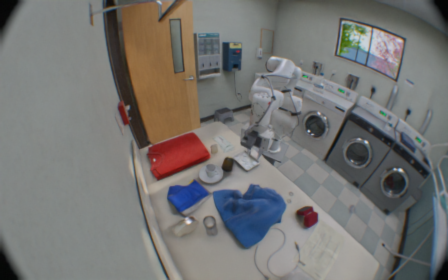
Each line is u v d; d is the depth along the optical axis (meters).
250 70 2.796
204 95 2.553
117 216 0.255
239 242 0.462
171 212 0.553
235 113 3.160
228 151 0.867
